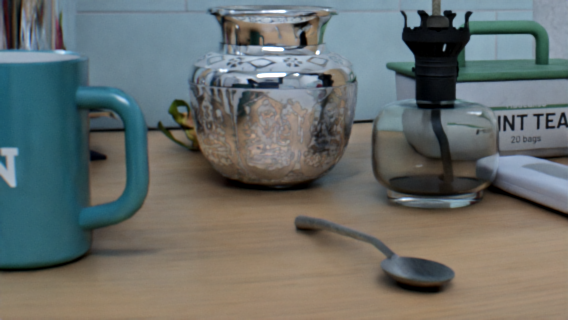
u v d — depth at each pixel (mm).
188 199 593
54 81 430
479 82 732
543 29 799
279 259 473
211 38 878
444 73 606
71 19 640
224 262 463
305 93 608
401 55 956
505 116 741
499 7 999
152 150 752
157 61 857
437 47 599
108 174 653
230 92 602
